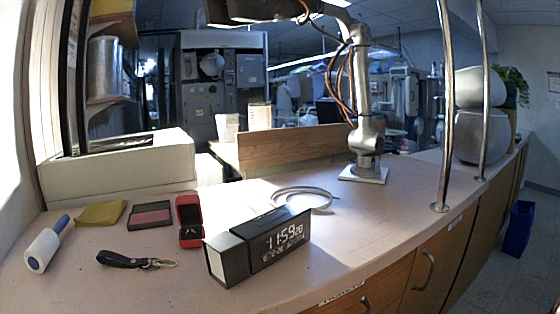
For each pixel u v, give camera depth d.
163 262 0.379
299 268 0.376
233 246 0.325
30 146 0.489
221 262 0.313
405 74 3.412
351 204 0.607
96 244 0.402
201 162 1.054
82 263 0.331
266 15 0.382
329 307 0.404
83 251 0.368
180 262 0.384
